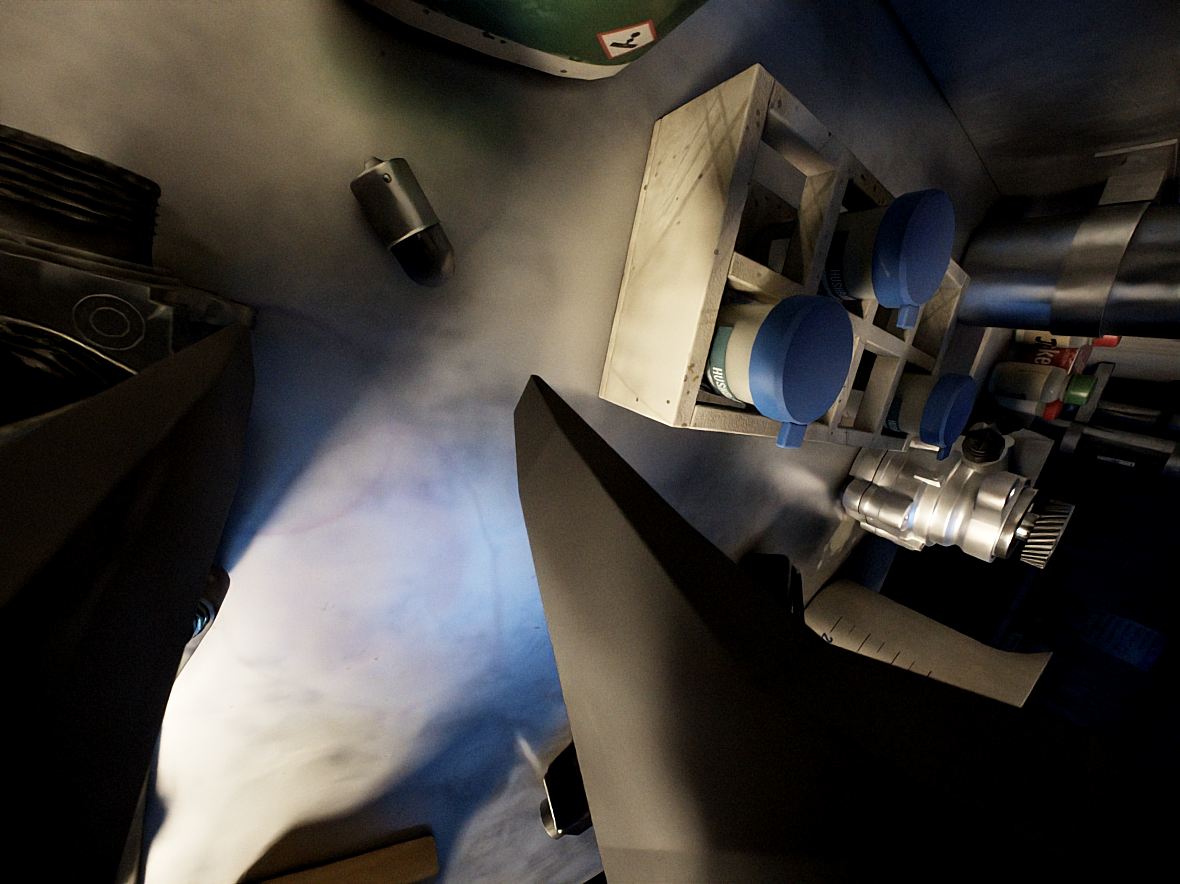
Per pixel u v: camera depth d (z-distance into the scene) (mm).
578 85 116
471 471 138
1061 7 148
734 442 206
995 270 263
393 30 90
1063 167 237
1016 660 241
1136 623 1746
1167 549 1683
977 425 254
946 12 164
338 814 154
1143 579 1739
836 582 331
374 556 130
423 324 116
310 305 100
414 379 120
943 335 203
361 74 90
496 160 112
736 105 101
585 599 58
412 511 132
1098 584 1862
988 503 206
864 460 277
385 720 151
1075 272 228
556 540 63
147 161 77
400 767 163
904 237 113
